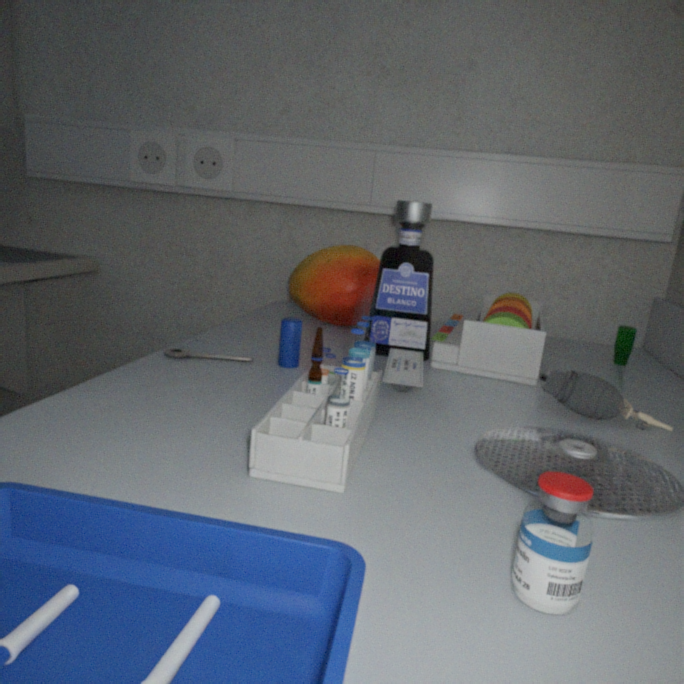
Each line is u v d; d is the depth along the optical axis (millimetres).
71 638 211
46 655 203
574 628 246
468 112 875
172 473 344
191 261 1024
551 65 838
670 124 821
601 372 698
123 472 340
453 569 278
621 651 236
